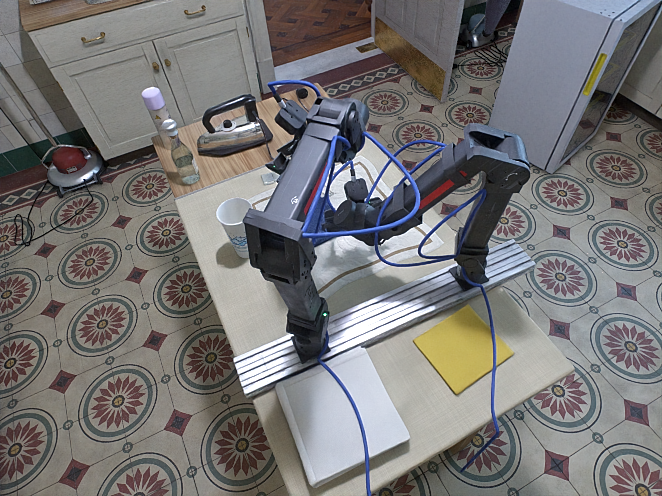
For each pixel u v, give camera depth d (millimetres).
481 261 974
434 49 2755
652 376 1763
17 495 1610
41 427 1753
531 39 2100
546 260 2123
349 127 714
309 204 655
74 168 2528
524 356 980
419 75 2999
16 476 1649
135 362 1902
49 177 2550
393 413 880
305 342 921
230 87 2589
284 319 1063
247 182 1356
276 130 1519
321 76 3170
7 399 1829
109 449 1690
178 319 2020
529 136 2414
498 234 2231
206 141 1418
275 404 941
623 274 2055
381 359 991
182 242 2295
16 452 1700
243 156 1445
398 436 854
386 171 1357
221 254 1192
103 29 2073
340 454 839
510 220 2283
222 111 1369
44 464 1669
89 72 2188
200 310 2043
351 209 910
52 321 2044
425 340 1004
